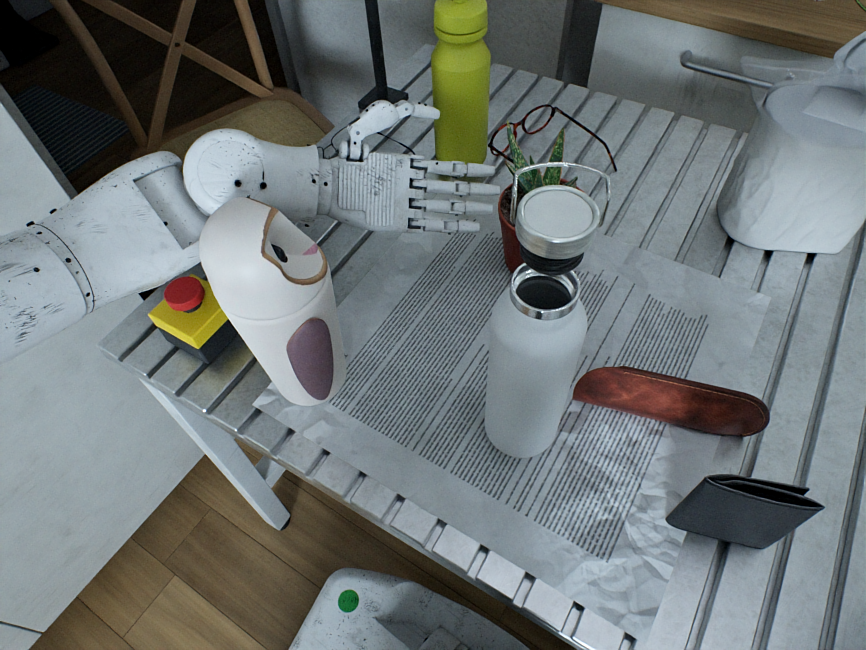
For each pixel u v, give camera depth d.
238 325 0.488
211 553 1.234
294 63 1.943
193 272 0.746
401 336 0.674
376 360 0.656
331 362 0.539
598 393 0.587
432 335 0.673
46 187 0.740
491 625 0.843
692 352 0.645
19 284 0.405
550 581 0.513
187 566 1.220
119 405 1.001
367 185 0.573
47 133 2.132
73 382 0.900
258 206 0.448
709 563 0.517
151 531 1.266
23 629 1.032
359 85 1.772
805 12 0.891
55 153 2.060
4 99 1.175
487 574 0.519
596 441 0.588
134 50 2.461
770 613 0.497
